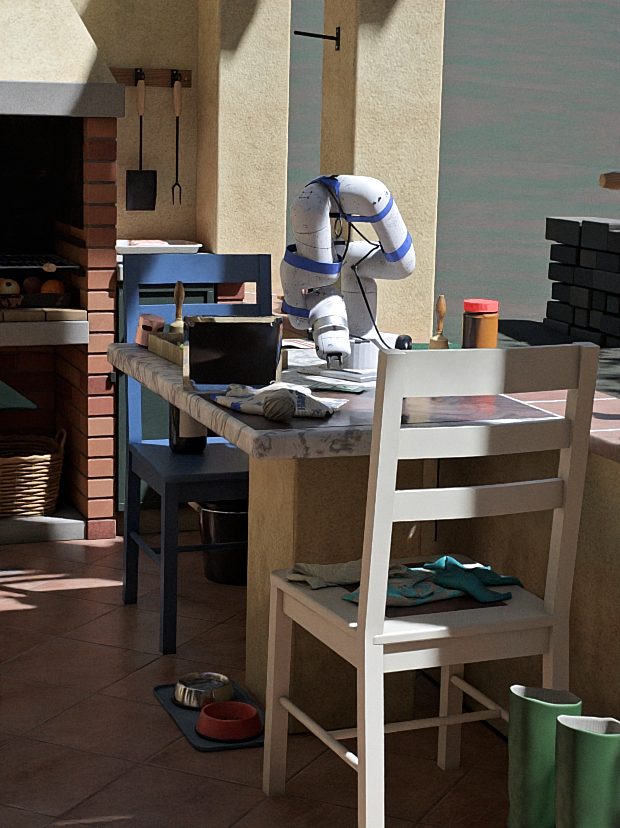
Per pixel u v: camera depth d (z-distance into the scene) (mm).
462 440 2774
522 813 2808
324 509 3504
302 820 3149
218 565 4691
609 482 3126
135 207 5547
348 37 4260
